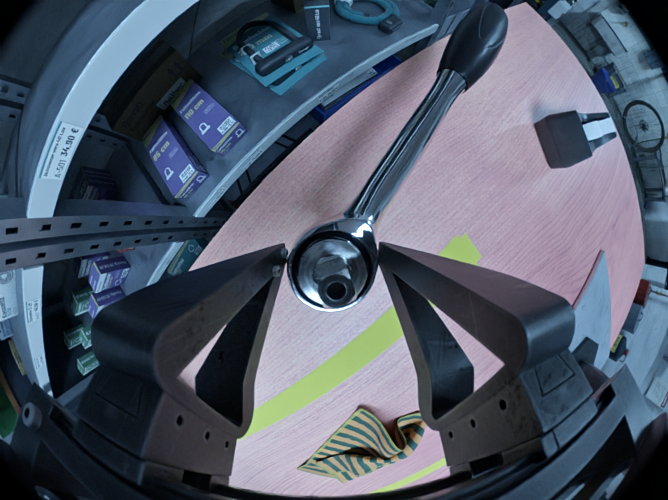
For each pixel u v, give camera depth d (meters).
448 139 0.162
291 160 0.170
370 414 0.188
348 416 0.201
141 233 0.311
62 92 0.058
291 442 0.211
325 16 0.287
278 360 0.194
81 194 0.321
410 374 0.191
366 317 0.185
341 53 0.372
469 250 0.174
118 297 0.439
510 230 0.169
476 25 0.061
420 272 0.061
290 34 0.314
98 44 0.053
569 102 0.137
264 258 0.071
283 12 0.354
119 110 0.277
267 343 0.192
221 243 0.181
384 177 0.091
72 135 0.088
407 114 0.161
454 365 0.054
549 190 0.160
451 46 0.073
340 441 0.206
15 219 0.060
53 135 0.067
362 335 0.187
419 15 0.338
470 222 0.171
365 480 0.223
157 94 0.321
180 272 0.755
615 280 0.165
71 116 0.075
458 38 0.069
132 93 0.272
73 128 0.084
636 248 0.150
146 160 0.418
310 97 0.391
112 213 0.215
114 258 0.415
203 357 0.198
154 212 0.312
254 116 0.400
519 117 0.152
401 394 0.195
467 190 0.167
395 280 0.080
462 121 0.159
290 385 0.197
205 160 0.415
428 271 0.056
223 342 0.062
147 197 0.430
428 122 0.084
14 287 0.087
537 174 0.159
